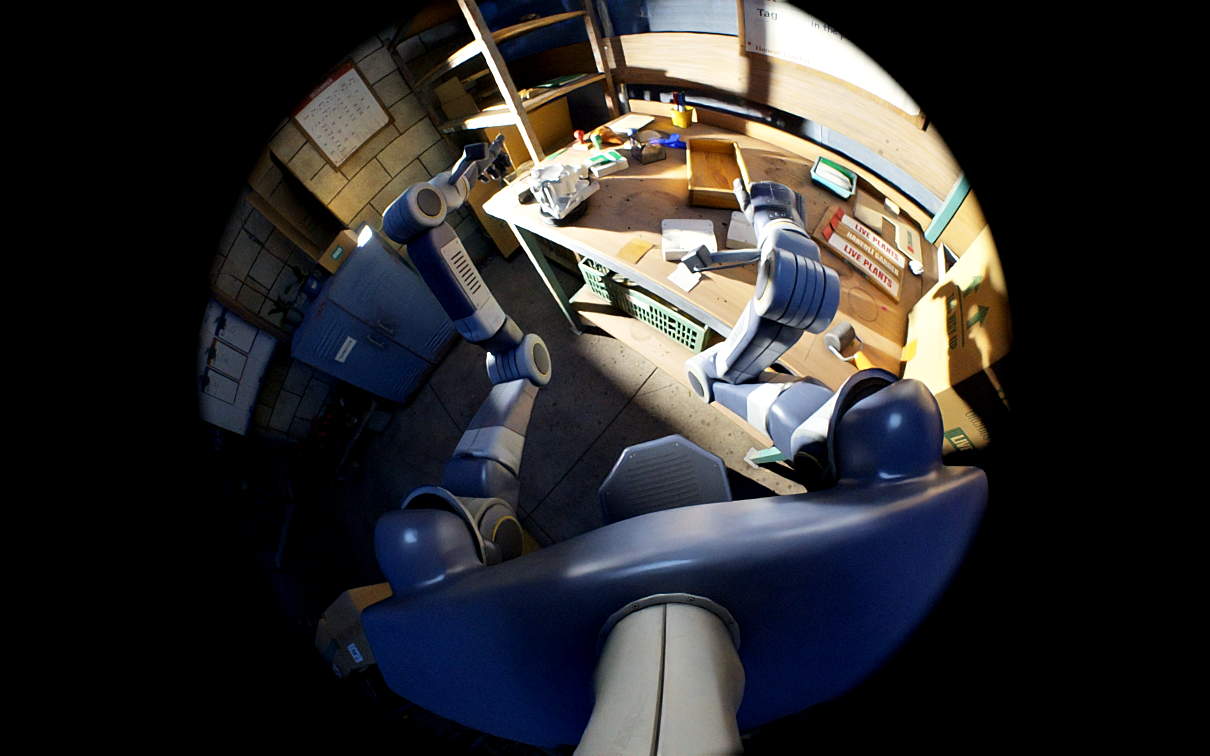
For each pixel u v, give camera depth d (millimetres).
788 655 66
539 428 1398
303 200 610
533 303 1699
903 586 56
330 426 1239
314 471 1203
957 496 60
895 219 418
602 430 1328
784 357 393
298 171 553
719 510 147
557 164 525
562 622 98
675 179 599
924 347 258
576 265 1593
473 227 1743
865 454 129
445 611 108
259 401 876
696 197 518
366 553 1313
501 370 435
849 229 434
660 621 78
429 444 1509
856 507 96
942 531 57
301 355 840
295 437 1231
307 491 1679
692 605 89
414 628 103
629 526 155
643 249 525
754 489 1075
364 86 514
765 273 201
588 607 100
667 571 101
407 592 134
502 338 403
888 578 64
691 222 497
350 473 1498
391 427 1632
